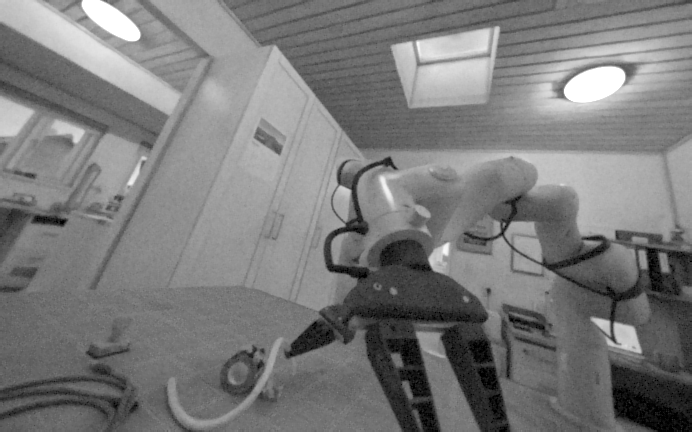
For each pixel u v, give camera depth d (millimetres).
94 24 2083
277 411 344
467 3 1314
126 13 1891
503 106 2007
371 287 173
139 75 2613
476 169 413
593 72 1514
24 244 2502
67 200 2919
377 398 430
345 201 2341
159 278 1013
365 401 413
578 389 513
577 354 532
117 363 373
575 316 558
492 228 2397
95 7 1831
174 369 388
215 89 1431
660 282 1666
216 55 1613
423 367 150
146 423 279
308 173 1766
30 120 2823
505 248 2308
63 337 409
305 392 402
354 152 2437
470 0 1297
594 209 2168
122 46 2296
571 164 2364
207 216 1093
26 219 2557
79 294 601
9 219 2681
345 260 817
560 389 545
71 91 2956
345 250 829
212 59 1590
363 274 198
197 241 1060
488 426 147
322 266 2046
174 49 2179
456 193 297
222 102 1348
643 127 1908
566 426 474
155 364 390
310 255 1860
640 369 1310
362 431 341
